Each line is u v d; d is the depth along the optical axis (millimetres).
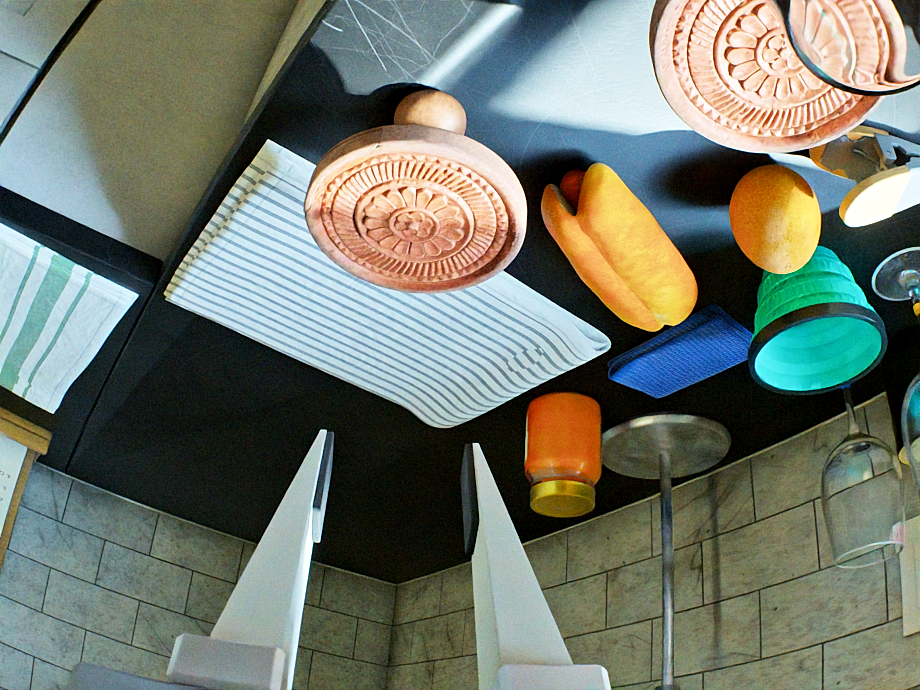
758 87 307
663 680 637
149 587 1075
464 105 450
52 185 634
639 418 736
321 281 597
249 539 1205
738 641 701
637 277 489
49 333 707
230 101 809
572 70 420
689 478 858
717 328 588
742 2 273
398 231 409
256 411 808
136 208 681
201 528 1175
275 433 849
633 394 709
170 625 1065
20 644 896
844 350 526
